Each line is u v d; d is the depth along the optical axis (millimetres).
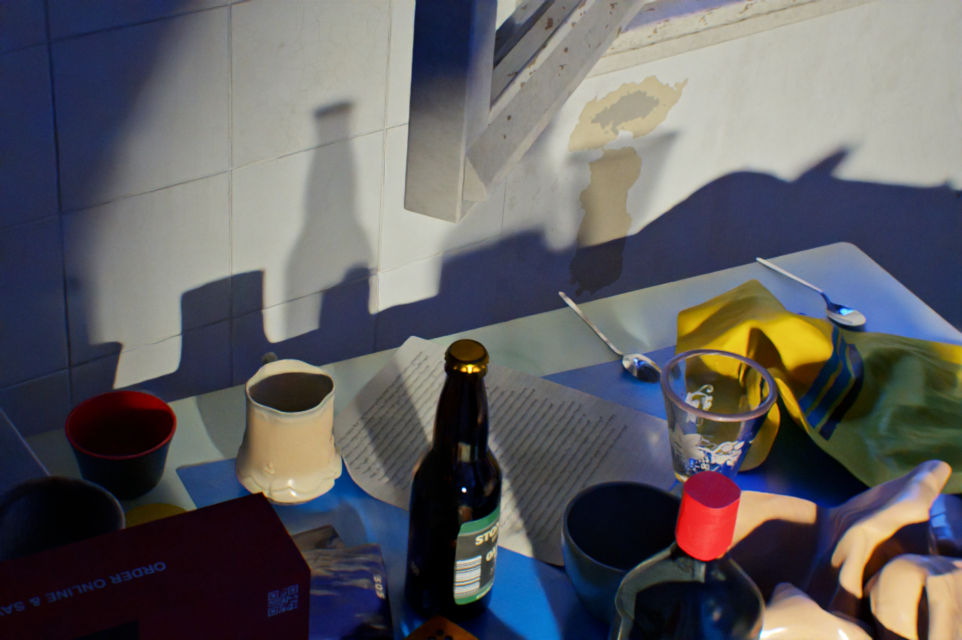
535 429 1607
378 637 1389
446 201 1279
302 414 1455
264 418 1464
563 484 1549
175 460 1548
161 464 1493
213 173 1582
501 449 1582
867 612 1406
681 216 1960
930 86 2085
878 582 1370
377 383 1649
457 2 1199
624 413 1633
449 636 1368
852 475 1583
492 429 1604
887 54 2016
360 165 1668
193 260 1615
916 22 2016
